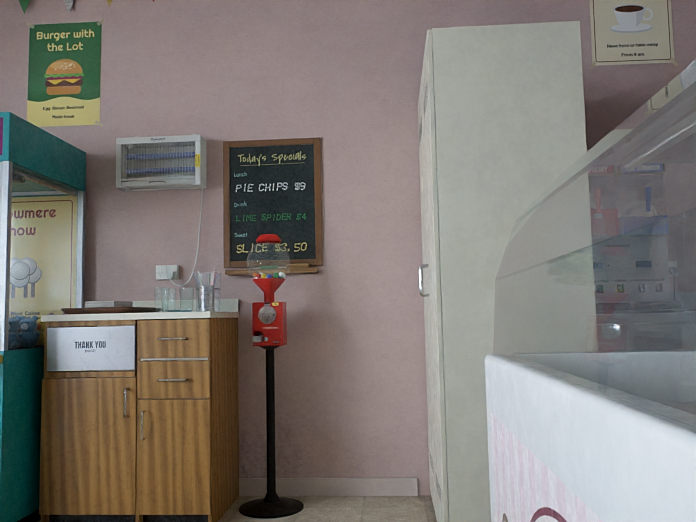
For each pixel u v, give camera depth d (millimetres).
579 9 3383
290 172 3406
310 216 3377
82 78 3542
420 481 3228
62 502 2817
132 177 3461
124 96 3517
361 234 3359
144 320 2864
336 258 3357
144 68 3523
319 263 3345
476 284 2365
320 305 3341
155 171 3409
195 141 3353
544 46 2425
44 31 3582
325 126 3423
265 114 3452
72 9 3584
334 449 3271
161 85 3508
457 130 2420
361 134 3406
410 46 3429
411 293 3313
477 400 2328
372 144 3397
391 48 3436
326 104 3433
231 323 3218
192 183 3337
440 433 2344
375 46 3443
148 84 3514
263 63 3478
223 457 2999
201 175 3350
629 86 3329
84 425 2841
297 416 3299
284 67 3468
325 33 3469
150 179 3351
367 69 3435
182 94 3495
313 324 3335
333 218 3376
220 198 3429
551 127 2396
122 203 3464
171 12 3541
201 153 3361
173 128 3481
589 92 3340
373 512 2956
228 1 3523
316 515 2930
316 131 3424
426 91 2587
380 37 3445
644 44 3341
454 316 2360
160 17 3543
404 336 3297
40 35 3581
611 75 3340
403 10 3449
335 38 3462
